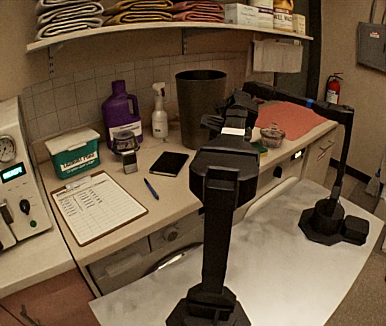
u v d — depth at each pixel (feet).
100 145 3.595
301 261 2.327
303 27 4.458
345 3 5.817
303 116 4.673
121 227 2.133
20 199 1.714
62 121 3.204
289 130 4.022
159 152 3.369
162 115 3.606
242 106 1.755
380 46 5.369
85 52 3.036
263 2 3.539
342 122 2.051
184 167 3.026
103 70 3.315
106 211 2.287
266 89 2.468
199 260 2.426
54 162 2.644
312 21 6.971
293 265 2.294
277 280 2.153
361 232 2.346
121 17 2.277
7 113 1.766
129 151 2.839
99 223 2.139
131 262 2.350
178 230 2.771
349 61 6.772
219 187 1.101
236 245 2.593
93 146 2.900
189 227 2.883
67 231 2.043
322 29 7.052
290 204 3.162
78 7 1.955
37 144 3.019
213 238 1.229
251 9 3.287
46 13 1.726
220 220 1.170
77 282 2.020
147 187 2.670
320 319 1.664
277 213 3.020
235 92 1.953
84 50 3.012
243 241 2.640
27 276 1.542
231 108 1.776
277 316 1.793
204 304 1.527
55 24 1.847
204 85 2.820
